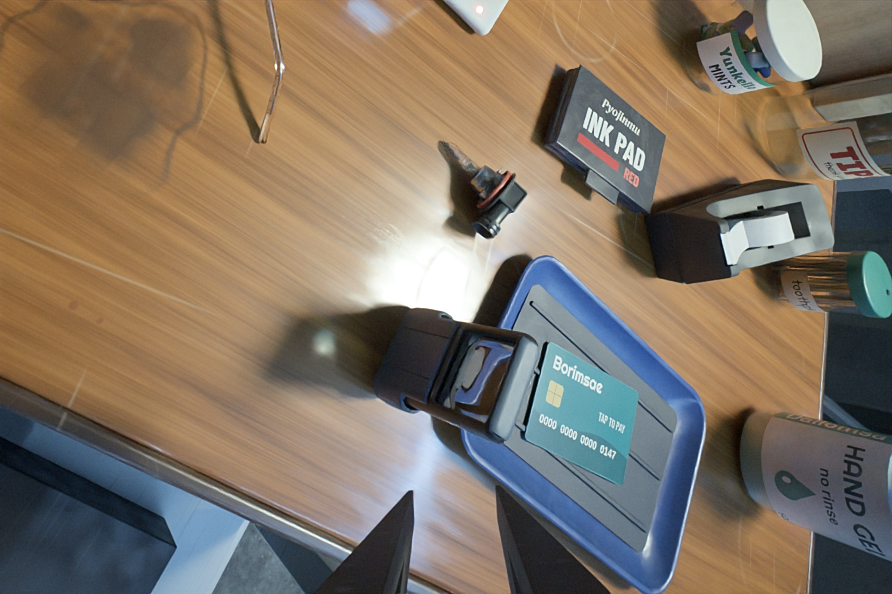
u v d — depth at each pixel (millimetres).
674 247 422
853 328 2220
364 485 287
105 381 243
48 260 244
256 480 263
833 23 582
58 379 235
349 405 293
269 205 298
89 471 803
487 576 308
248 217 291
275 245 295
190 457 252
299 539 266
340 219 316
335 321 300
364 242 320
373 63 354
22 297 236
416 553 291
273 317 285
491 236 345
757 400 461
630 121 441
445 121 371
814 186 472
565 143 398
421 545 294
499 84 404
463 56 393
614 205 433
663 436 392
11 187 244
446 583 295
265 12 325
